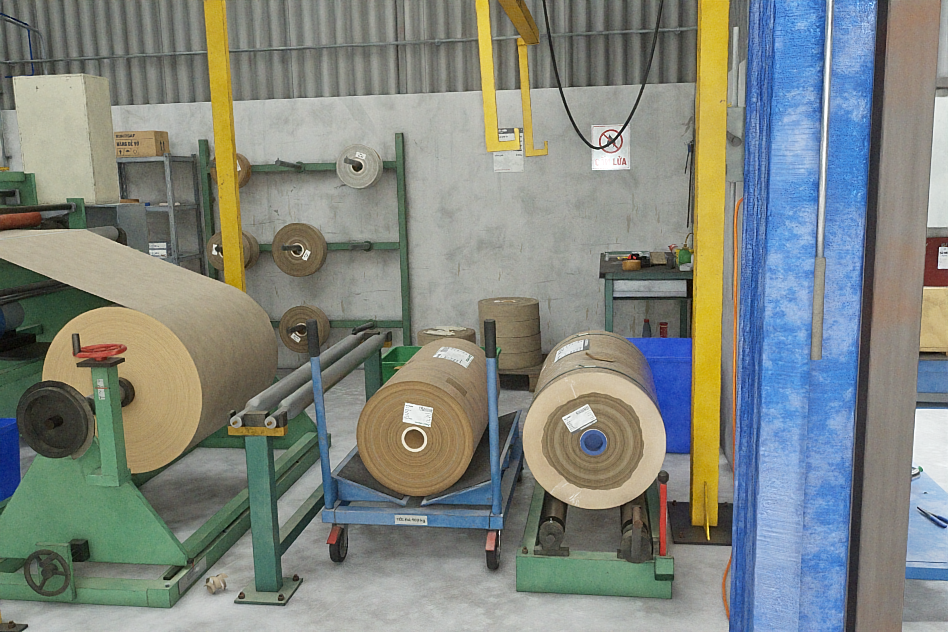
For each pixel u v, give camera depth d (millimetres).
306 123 6036
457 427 3074
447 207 5990
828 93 1732
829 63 1722
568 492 3052
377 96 5929
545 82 5751
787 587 1925
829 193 1788
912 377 1895
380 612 2786
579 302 5966
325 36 5916
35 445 2873
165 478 4091
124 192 6300
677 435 4236
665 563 2730
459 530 3409
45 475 2988
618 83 5681
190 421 3242
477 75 5807
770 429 1889
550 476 3052
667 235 5800
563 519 2939
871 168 1891
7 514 3038
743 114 3409
